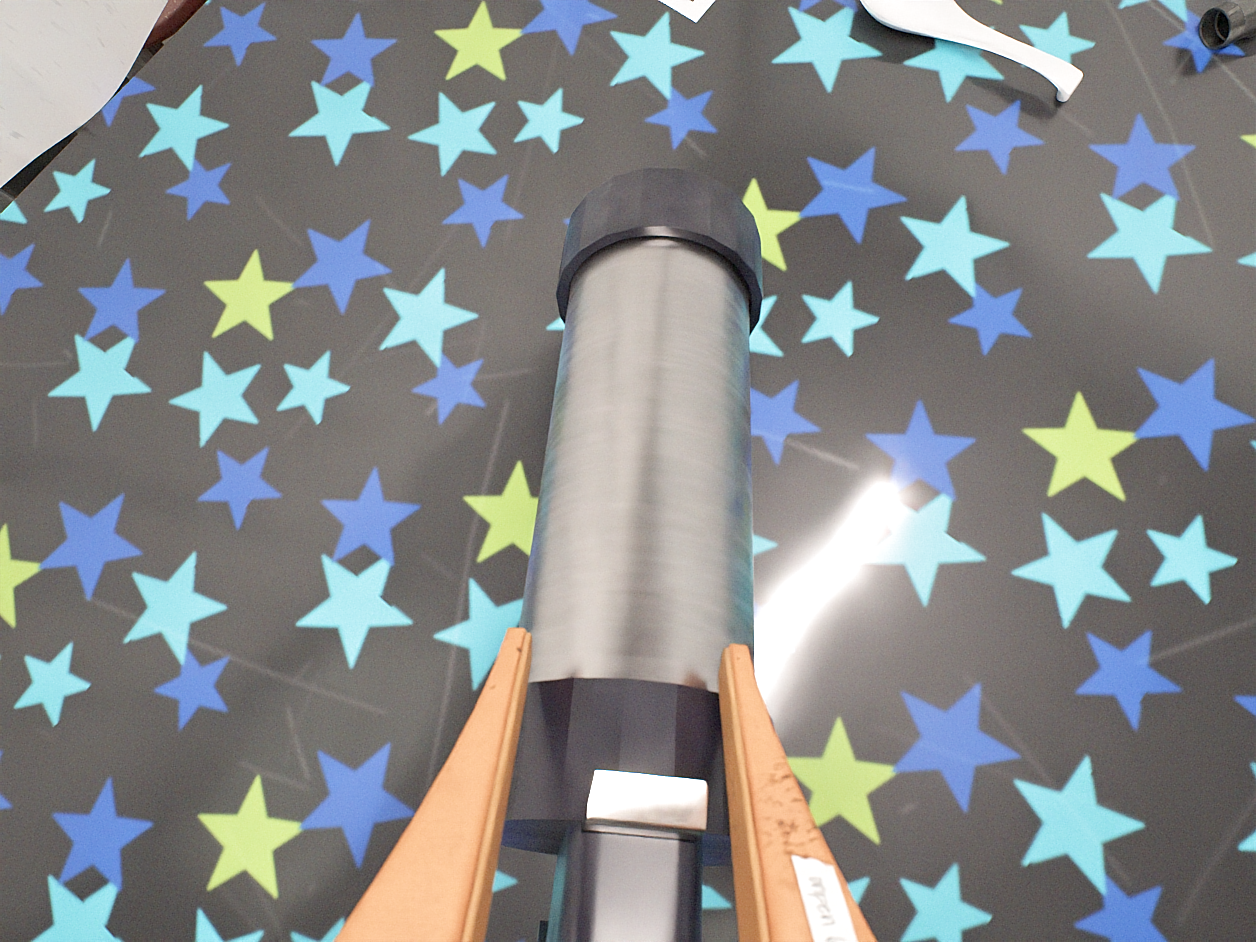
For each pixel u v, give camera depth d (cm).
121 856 40.6
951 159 44.7
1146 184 43.4
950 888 37.0
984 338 42.4
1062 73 43.6
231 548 43.6
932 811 37.8
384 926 9.9
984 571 39.9
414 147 47.9
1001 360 42.1
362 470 43.9
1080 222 43.3
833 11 47.4
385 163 47.9
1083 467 40.6
